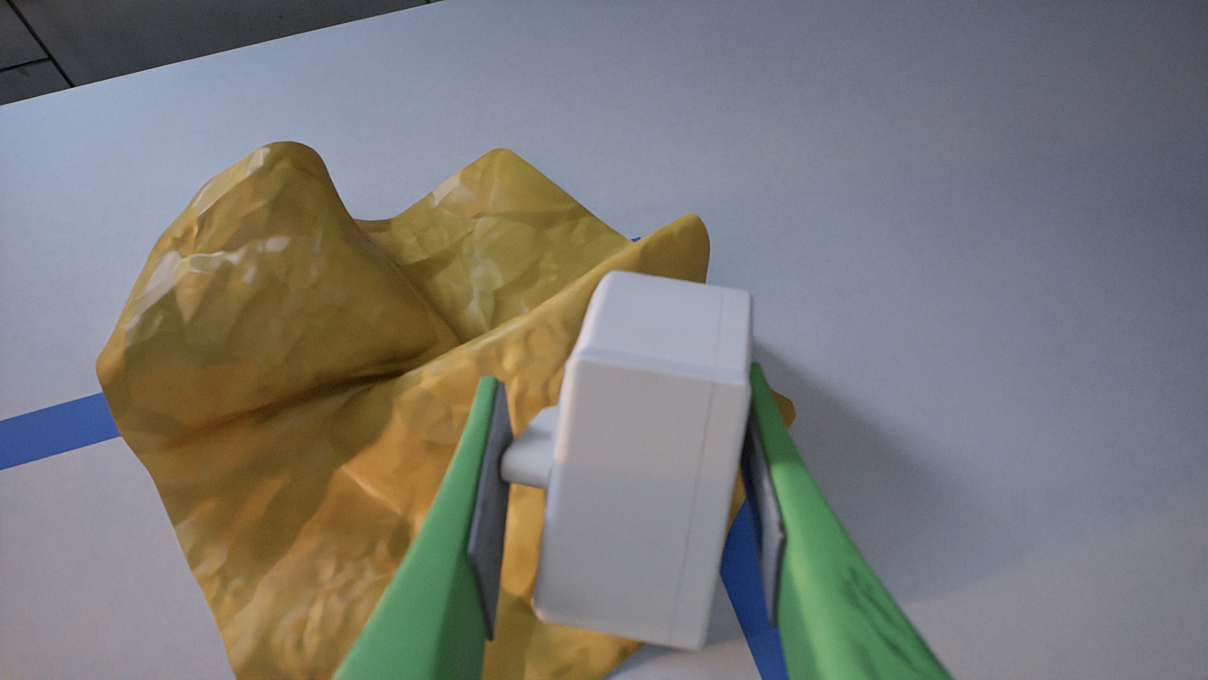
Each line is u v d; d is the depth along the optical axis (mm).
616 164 467
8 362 408
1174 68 500
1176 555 345
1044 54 509
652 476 130
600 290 150
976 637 330
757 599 340
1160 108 483
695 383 127
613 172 464
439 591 110
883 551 349
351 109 496
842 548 112
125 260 440
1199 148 465
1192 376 389
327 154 477
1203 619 331
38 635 338
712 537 131
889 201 449
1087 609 335
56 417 391
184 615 342
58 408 394
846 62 508
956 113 483
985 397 386
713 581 132
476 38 527
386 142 481
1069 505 358
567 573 134
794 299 417
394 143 480
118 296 428
